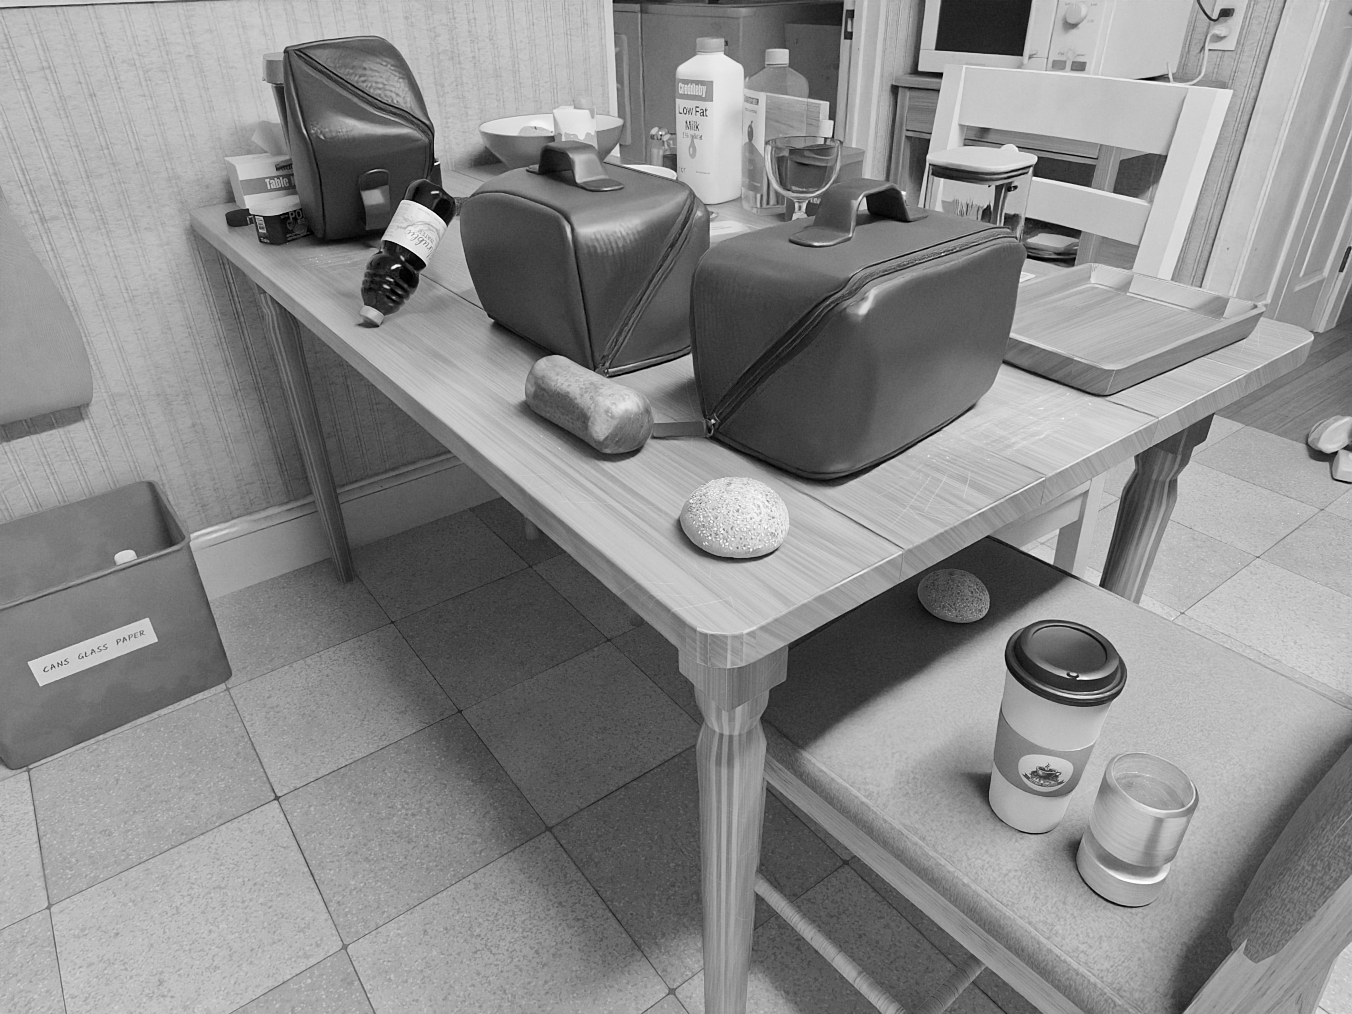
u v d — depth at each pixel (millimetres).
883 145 2436
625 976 1121
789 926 1175
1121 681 631
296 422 1650
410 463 1970
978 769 769
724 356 676
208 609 1524
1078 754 657
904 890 783
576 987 1111
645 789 1374
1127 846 632
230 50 1460
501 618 1740
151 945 1170
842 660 900
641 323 838
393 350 921
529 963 1138
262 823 1333
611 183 819
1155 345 870
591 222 767
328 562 1915
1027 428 742
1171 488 1004
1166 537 1933
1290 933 498
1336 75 2267
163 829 1328
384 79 1118
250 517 1798
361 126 1094
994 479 672
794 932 1167
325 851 1289
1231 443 2293
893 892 1214
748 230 1219
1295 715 814
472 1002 1097
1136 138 1121
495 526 2025
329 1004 1099
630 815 1332
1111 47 1945
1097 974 627
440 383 846
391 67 1122
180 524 1491
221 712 1535
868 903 1201
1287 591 1763
